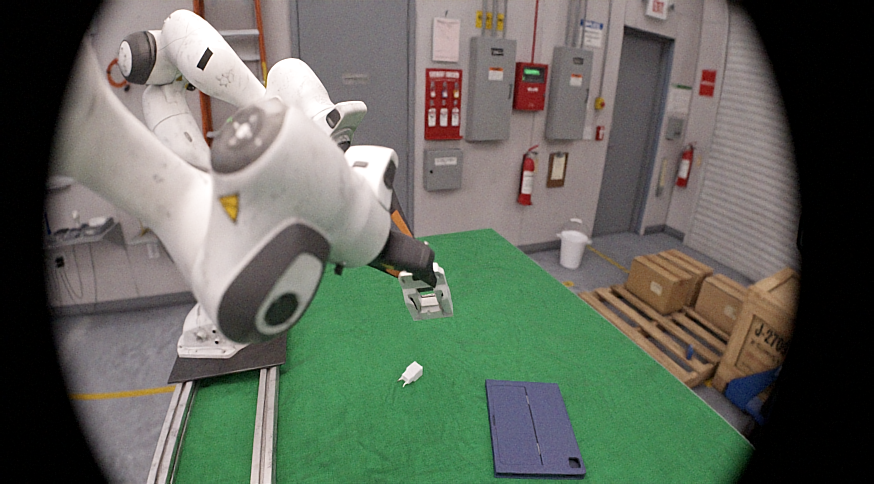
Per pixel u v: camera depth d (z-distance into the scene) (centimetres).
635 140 388.6
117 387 184.3
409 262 41.4
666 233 431.3
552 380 86.1
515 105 301.2
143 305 257.3
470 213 329.4
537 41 293.3
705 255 373.1
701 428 70.2
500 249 154.9
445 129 292.8
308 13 232.0
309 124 26.1
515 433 70.4
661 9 318.0
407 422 74.7
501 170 324.7
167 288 260.5
